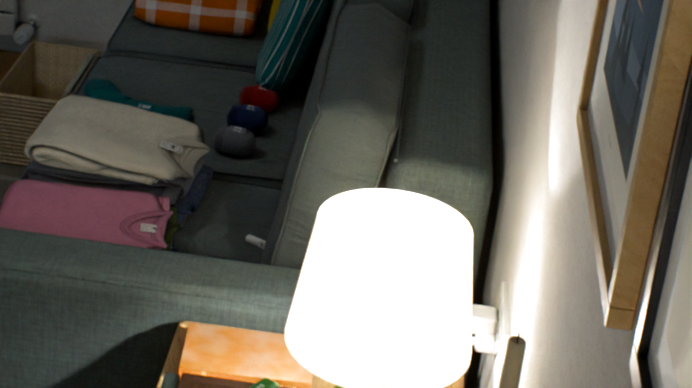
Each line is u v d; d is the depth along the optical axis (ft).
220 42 12.323
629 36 4.135
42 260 7.902
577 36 5.775
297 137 9.446
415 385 6.109
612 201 4.062
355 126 7.887
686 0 3.386
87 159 9.303
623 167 3.940
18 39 14.299
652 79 3.667
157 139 9.649
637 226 3.632
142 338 7.940
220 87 11.468
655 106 3.498
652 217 3.619
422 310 6.006
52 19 14.681
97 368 8.041
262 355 7.356
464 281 6.130
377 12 9.272
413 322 6.009
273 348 7.423
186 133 9.814
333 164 7.978
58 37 14.755
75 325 7.938
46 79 13.990
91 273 7.865
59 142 9.276
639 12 4.012
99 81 11.185
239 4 12.460
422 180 7.945
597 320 4.323
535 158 6.715
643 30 3.905
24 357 8.047
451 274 6.032
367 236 6.598
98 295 7.849
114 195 9.067
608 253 3.986
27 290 7.870
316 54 12.331
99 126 9.579
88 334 7.955
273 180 10.240
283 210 8.234
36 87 14.029
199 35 12.404
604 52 4.605
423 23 9.880
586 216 4.844
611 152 4.188
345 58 8.583
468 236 6.282
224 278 7.954
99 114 9.721
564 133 5.756
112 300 7.855
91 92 11.013
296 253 8.239
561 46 6.291
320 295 6.096
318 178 8.039
